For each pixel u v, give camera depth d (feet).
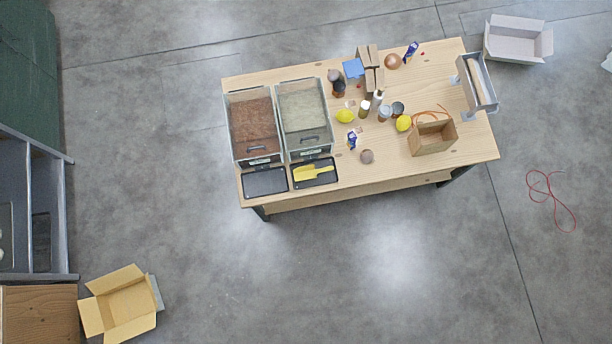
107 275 8.216
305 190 6.694
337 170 6.782
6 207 7.654
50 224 8.679
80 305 8.055
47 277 7.824
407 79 7.209
